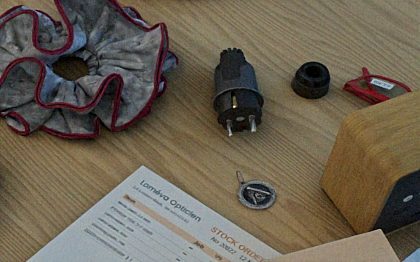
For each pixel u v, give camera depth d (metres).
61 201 0.865
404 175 0.744
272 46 0.971
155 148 0.899
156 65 0.900
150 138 0.905
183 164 0.889
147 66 0.932
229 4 1.003
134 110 0.898
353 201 0.819
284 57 0.963
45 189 0.872
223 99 0.889
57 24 0.975
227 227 0.843
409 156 0.752
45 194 0.869
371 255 0.737
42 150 0.896
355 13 0.999
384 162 0.753
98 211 0.850
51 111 0.910
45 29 0.945
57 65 0.953
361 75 0.951
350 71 0.954
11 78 0.904
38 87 0.889
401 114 0.775
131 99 0.905
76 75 0.946
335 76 0.950
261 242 0.834
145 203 0.856
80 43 0.918
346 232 0.850
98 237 0.835
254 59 0.961
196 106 0.927
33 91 0.912
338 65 0.958
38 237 0.844
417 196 0.798
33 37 0.904
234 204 0.865
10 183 0.875
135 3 1.002
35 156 0.892
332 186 0.844
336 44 0.974
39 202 0.864
